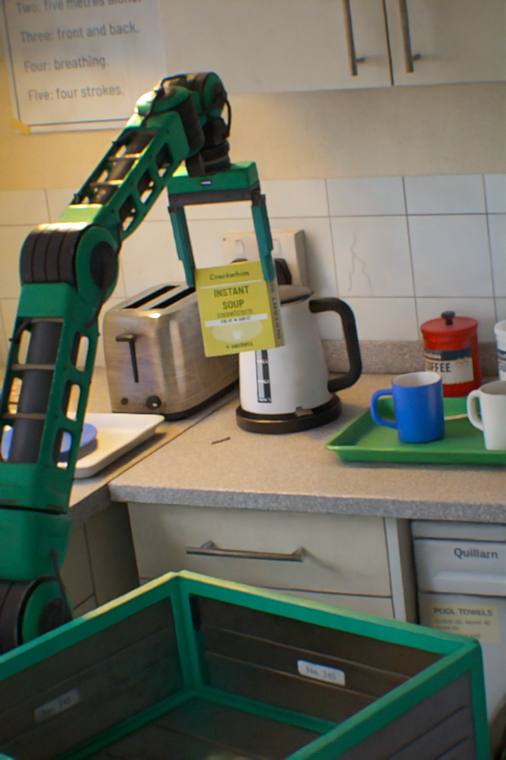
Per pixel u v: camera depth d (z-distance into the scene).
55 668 2.068
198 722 2.153
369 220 3.207
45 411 2.210
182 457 2.938
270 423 2.994
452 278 3.170
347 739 1.750
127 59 3.321
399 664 1.992
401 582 2.708
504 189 3.076
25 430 2.205
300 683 2.107
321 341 3.307
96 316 2.249
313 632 2.071
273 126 3.236
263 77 2.868
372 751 1.788
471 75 2.714
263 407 3.005
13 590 2.138
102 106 3.375
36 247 2.253
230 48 2.878
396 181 3.161
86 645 2.101
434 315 3.207
